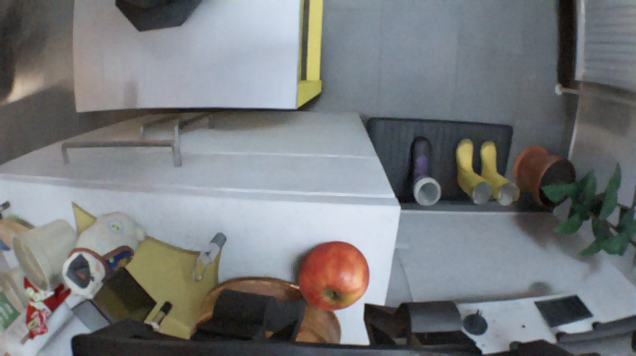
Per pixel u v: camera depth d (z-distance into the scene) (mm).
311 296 239
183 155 429
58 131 1186
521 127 1005
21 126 1198
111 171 354
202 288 323
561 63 884
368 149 471
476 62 939
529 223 989
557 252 781
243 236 291
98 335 55
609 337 189
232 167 372
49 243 266
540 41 868
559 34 841
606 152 731
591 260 705
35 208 319
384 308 129
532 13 832
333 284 230
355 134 590
